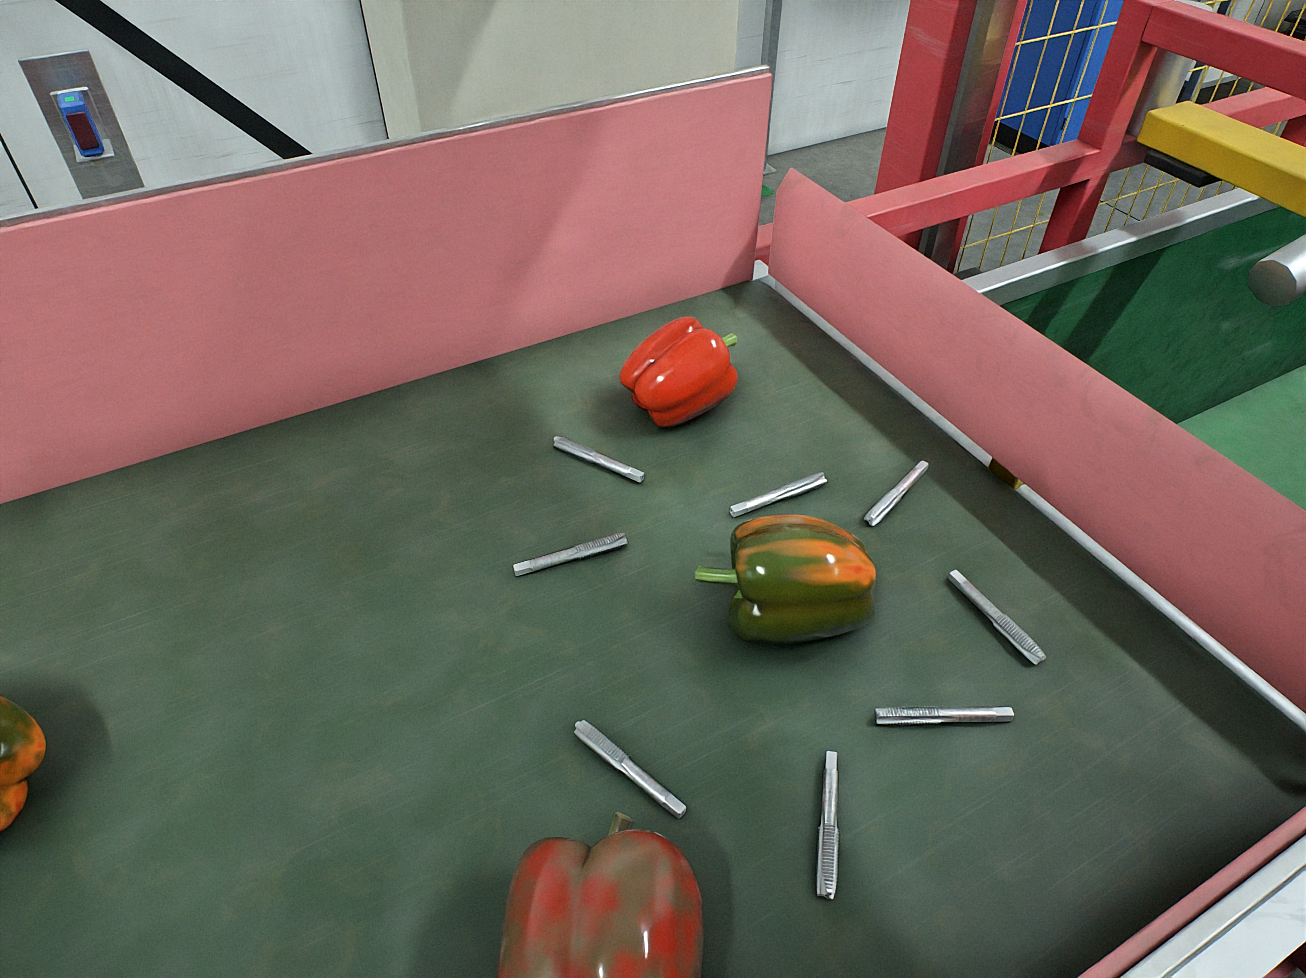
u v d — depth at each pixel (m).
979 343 0.665
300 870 0.463
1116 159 1.168
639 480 0.670
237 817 0.483
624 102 0.701
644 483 0.674
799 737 0.522
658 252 0.807
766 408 0.740
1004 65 1.137
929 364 0.722
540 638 0.570
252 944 0.437
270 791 0.494
